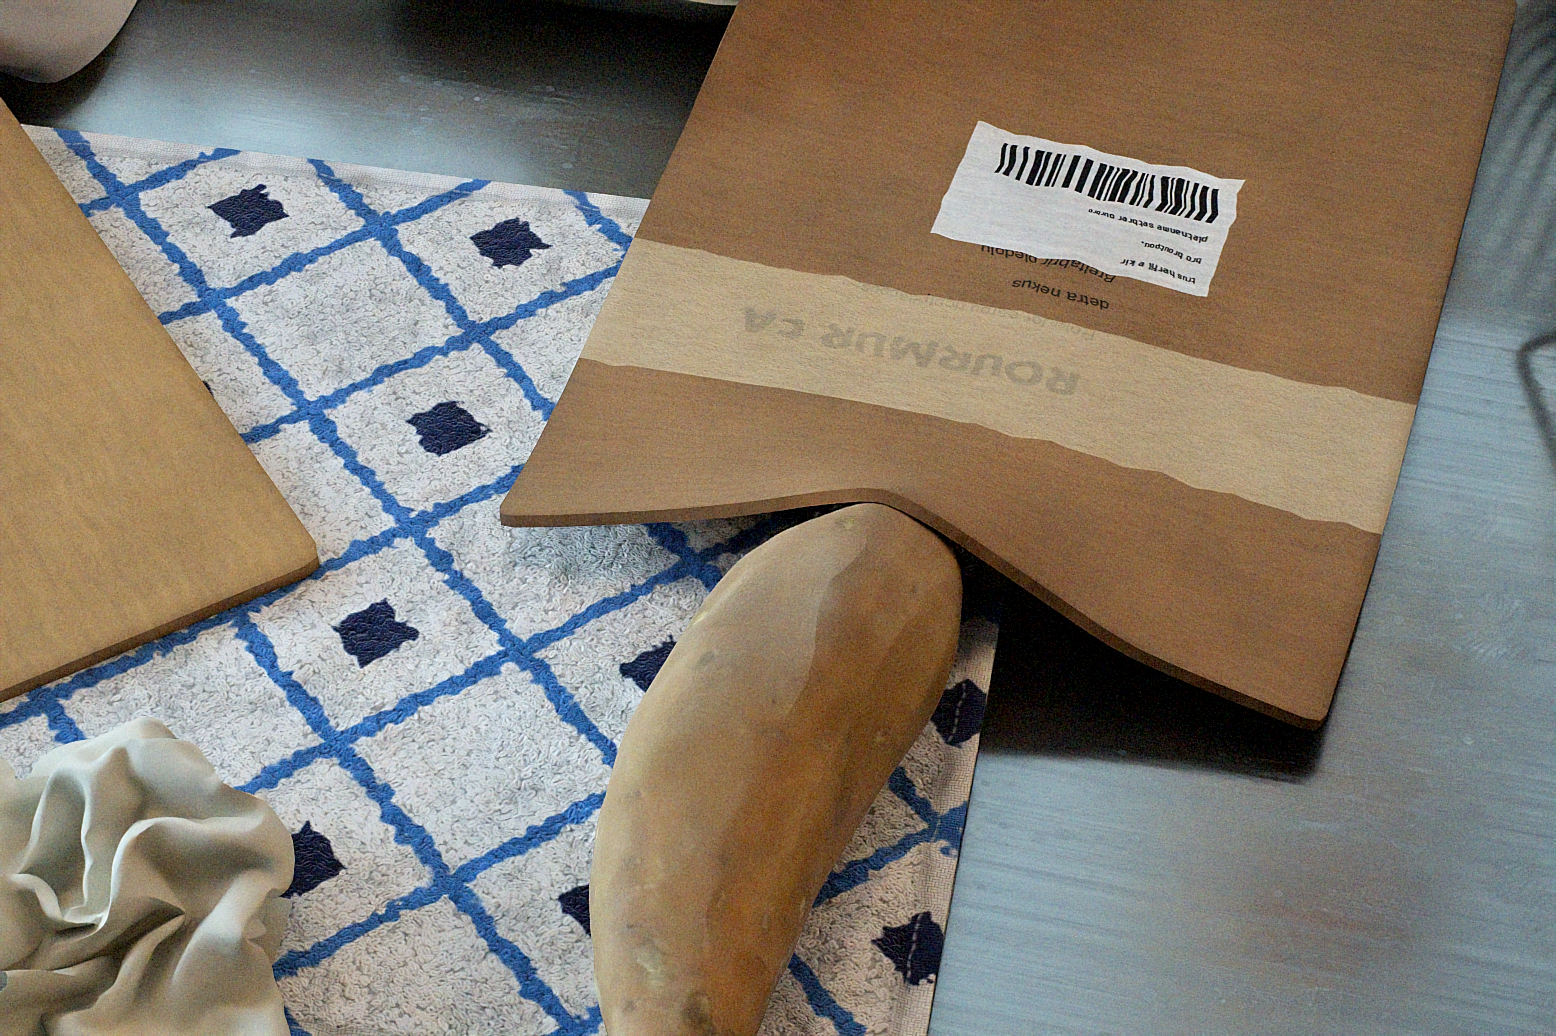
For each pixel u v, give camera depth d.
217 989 0.824
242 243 1.007
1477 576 0.929
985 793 0.880
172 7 1.084
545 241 1.008
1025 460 0.940
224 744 0.885
